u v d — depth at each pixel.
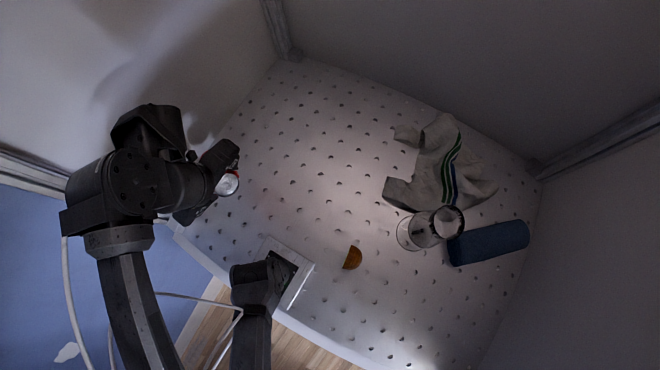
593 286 0.240
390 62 0.547
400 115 0.619
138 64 0.323
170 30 0.342
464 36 0.365
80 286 0.426
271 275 0.356
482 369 0.386
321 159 0.590
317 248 0.528
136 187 0.139
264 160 0.603
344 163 0.582
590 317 0.218
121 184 0.124
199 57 0.443
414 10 0.375
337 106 0.631
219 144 0.299
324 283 0.504
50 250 0.325
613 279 0.208
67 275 0.103
